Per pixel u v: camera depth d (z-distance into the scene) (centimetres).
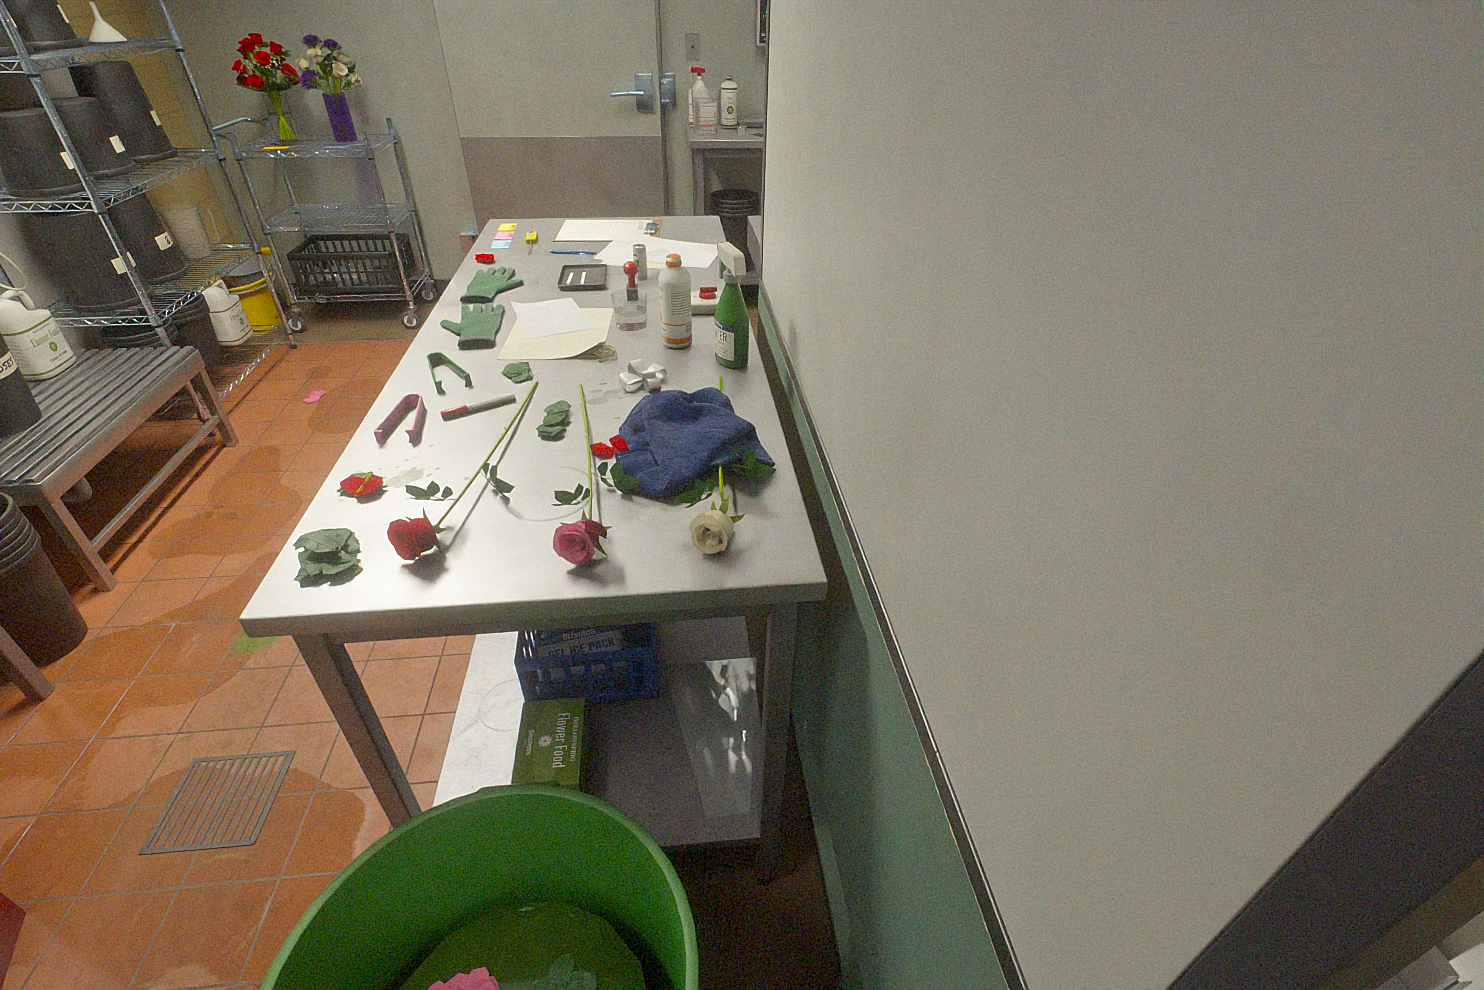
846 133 94.6
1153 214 36.7
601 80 357.2
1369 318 25.7
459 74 349.4
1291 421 29.2
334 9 337.1
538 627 100.4
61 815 161.7
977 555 60.5
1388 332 25.0
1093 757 44.8
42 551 191.2
